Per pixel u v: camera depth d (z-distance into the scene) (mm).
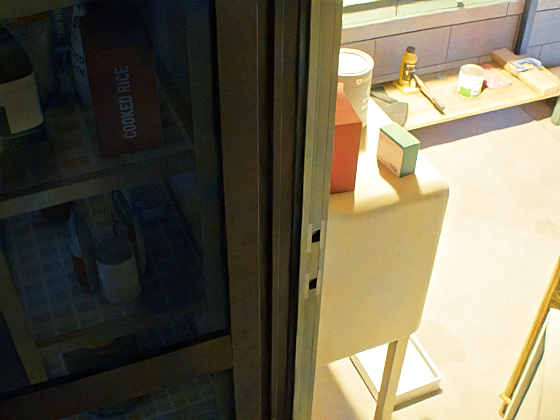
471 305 2472
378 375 2203
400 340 1722
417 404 2166
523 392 1620
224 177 935
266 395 1351
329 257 1378
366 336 1609
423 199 1386
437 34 3218
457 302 2482
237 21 796
